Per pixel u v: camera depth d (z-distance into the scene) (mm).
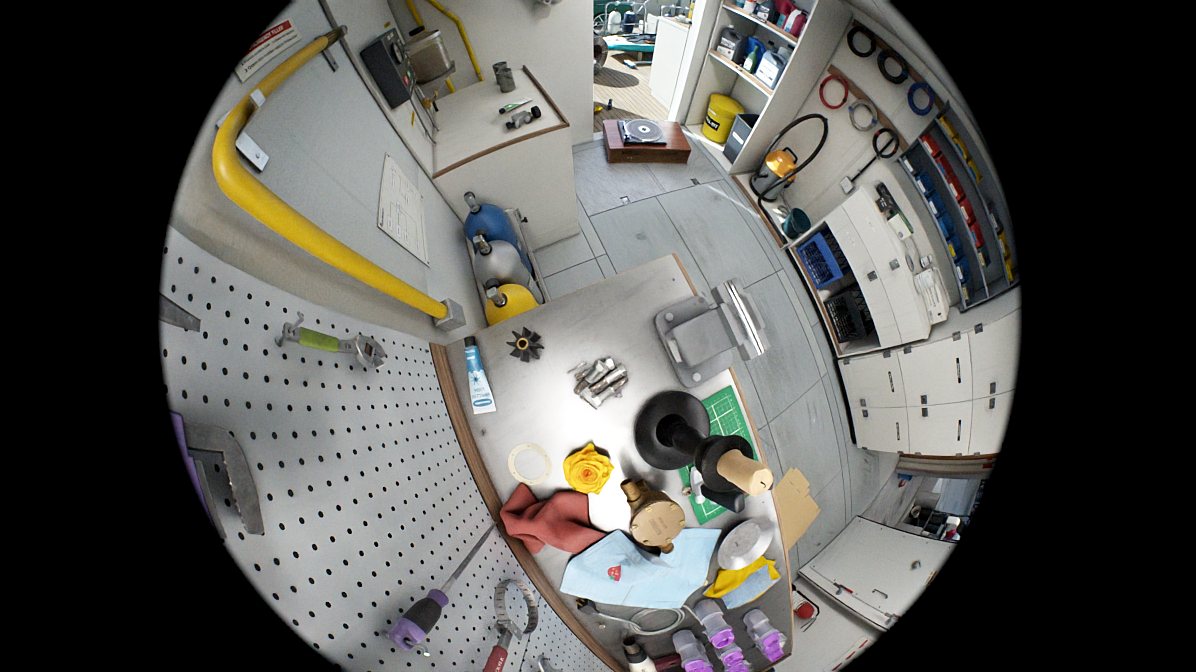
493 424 476
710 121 1668
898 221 615
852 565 544
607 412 482
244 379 71
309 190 197
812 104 940
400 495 210
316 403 154
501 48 860
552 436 471
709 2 705
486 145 800
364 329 275
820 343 1391
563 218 1372
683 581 350
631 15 1940
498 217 922
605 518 425
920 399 561
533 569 367
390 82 381
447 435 380
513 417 480
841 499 1059
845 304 1168
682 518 327
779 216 1633
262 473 55
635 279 549
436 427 360
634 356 509
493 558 290
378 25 274
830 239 1376
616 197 1662
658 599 354
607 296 540
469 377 483
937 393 431
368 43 260
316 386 162
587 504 424
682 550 381
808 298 1475
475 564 245
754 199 1667
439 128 856
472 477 394
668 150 1633
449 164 783
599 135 1837
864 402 1036
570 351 513
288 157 139
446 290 666
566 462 430
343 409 190
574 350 513
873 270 846
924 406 523
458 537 256
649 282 547
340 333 225
